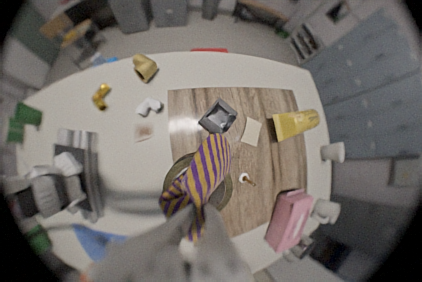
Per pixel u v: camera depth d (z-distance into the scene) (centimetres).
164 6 82.8
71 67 68.8
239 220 18.3
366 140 55.7
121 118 17.9
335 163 119.9
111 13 84.5
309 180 25.0
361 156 58.8
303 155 26.1
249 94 25.6
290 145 25.5
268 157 23.2
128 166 16.3
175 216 6.0
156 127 19.4
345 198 69.8
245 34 144.1
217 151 13.3
